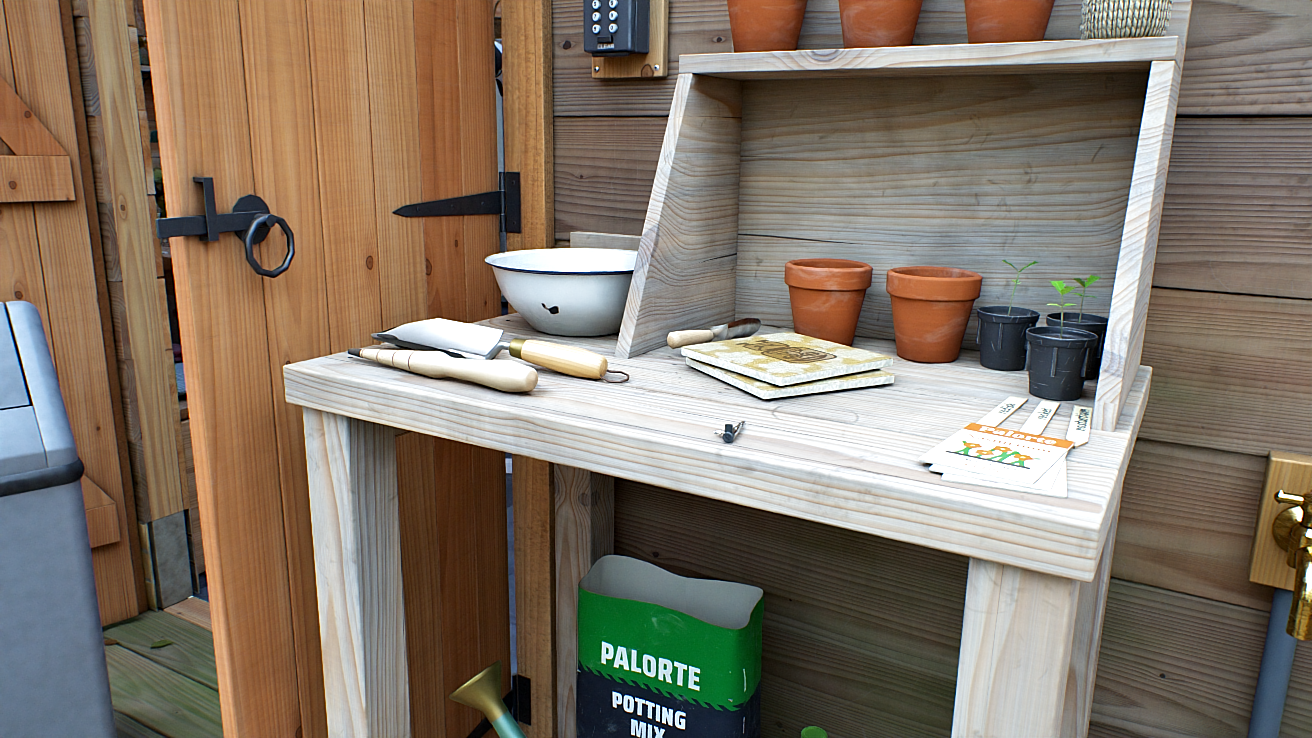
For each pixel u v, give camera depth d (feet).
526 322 3.888
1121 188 3.137
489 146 4.473
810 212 3.707
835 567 4.204
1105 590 3.308
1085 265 3.240
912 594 4.040
